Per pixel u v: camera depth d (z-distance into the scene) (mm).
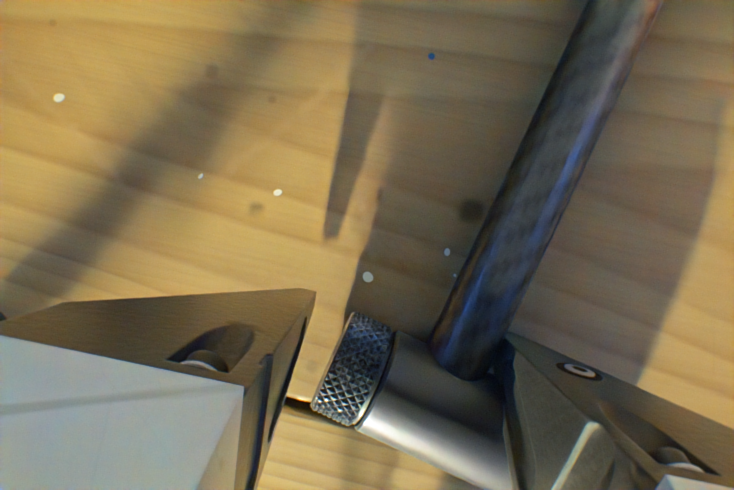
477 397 98
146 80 118
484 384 101
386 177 118
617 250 118
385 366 100
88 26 118
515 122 118
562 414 73
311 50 117
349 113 118
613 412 72
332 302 119
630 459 54
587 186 118
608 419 66
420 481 120
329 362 106
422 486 121
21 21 118
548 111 102
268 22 117
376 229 119
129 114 118
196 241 119
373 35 117
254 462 74
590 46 100
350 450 120
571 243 119
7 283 120
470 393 98
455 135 118
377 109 118
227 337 70
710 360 119
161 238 119
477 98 118
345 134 118
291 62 118
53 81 118
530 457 82
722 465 58
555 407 75
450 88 117
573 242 118
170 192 119
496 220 102
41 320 58
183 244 119
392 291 119
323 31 117
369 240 119
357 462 120
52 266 120
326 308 119
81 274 120
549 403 78
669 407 78
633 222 118
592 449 64
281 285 119
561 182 99
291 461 121
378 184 118
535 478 77
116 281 120
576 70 100
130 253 119
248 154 118
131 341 58
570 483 68
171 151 118
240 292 96
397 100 118
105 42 118
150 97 118
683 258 118
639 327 119
